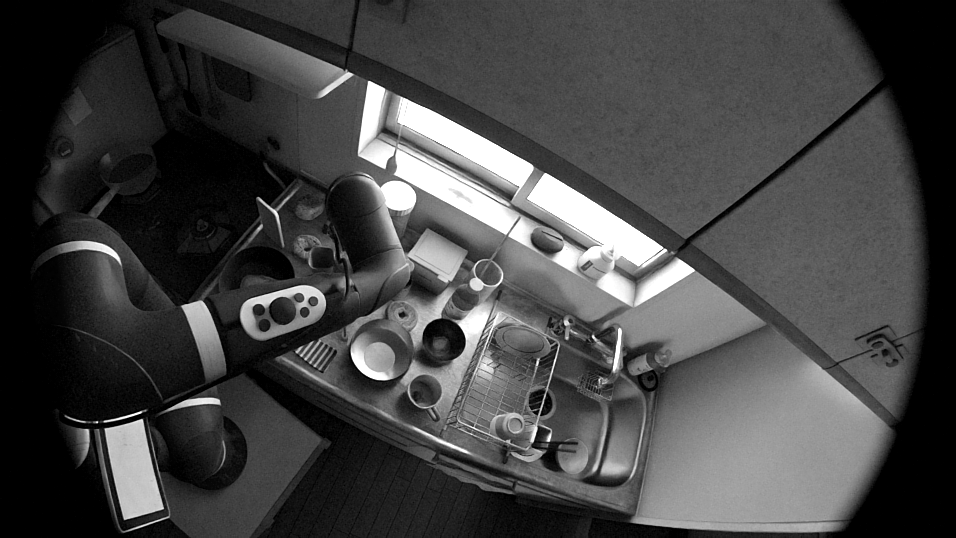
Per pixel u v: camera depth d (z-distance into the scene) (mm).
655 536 1735
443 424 838
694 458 803
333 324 428
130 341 236
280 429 837
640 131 249
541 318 1088
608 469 1036
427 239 942
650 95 225
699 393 920
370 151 892
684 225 297
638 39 198
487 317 1026
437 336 931
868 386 342
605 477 1010
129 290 349
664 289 848
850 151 179
